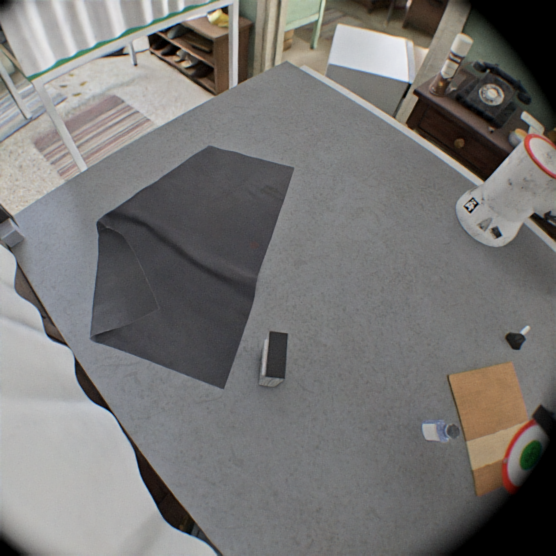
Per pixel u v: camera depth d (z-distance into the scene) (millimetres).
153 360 523
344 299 576
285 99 828
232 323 552
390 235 639
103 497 300
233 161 719
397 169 722
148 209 654
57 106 2102
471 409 485
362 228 645
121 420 481
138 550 299
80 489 263
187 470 452
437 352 533
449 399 497
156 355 526
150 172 706
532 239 643
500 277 599
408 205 675
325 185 695
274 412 490
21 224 642
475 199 619
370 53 1666
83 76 2264
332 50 1663
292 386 508
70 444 305
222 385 506
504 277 599
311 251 620
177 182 679
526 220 671
